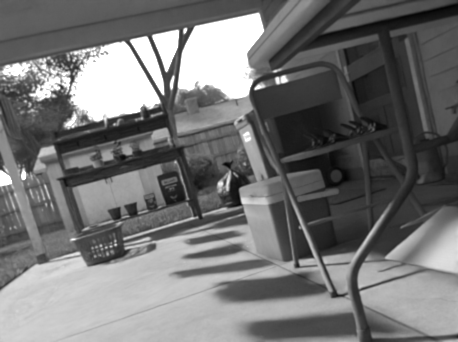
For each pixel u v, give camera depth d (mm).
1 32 4411
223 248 2678
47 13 4282
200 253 2729
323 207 1941
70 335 1725
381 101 3529
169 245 3476
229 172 5197
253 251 2341
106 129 4866
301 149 4274
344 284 1423
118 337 1532
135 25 4918
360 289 1338
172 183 4928
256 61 1019
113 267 3155
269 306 1415
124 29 4894
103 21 4837
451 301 1082
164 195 4918
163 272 2459
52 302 2496
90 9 4458
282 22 823
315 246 1397
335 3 705
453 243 731
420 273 1330
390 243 1751
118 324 1691
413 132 3281
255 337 1199
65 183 4484
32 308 2485
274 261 1992
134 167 4632
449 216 816
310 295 1409
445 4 939
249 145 5120
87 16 4602
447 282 1205
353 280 970
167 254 3055
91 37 4819
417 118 3181
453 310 1031
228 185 5064
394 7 849
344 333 1072
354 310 985
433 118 3095
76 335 1702
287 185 1501
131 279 2518
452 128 983
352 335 1049
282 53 950
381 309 1150
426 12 971
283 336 1154
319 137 1488
